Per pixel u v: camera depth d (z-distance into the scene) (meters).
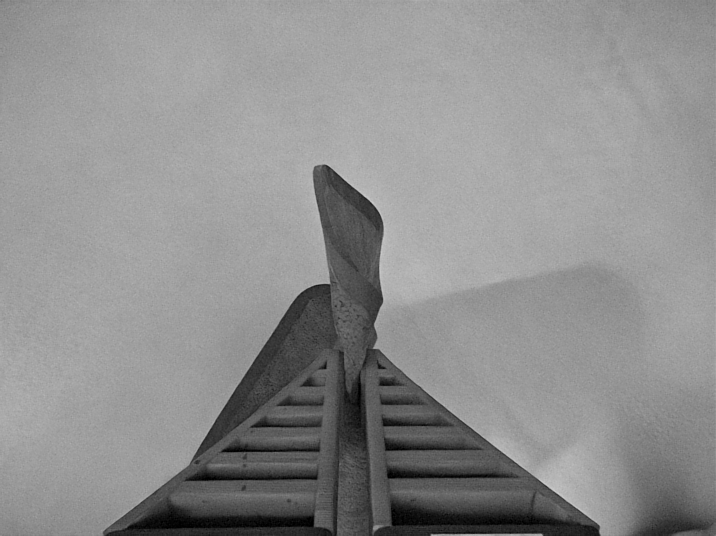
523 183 0.335
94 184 0.310
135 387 0.289
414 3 0.354
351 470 0.171
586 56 0.358
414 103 0.339
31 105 0.316
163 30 0.334
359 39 0.345
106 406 0.286
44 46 0.324
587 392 0.311
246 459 0.111
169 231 0.308
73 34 0.328
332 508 0.098
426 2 0.355
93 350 0.291
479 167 0.334
